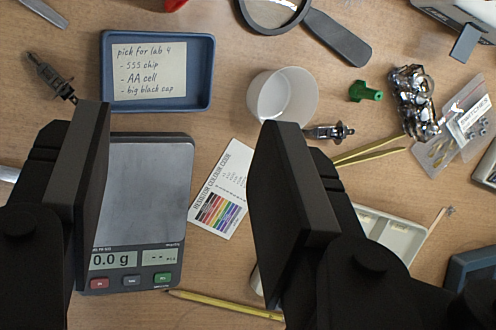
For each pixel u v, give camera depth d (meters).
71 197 0.070
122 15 0.340
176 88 0.369
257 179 0.100
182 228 0.395
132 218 0.378
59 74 0.331
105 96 0.342
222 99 0.388
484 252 0.541
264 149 0.097
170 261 0.411
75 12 0.330
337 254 0.065
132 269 0.404
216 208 0.426
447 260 0.547
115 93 0.357
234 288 0.471
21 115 0.347
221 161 0.409
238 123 0.400
